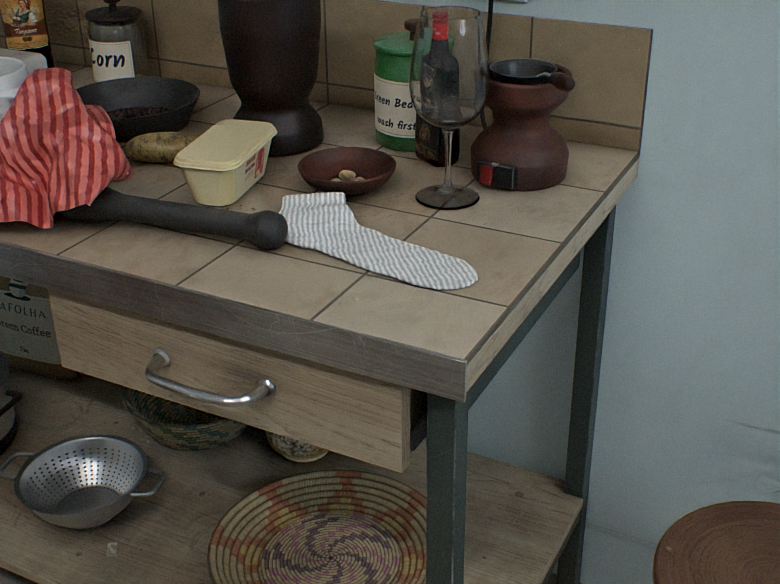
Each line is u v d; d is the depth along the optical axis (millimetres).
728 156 1240
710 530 1250
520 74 1197
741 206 1258
